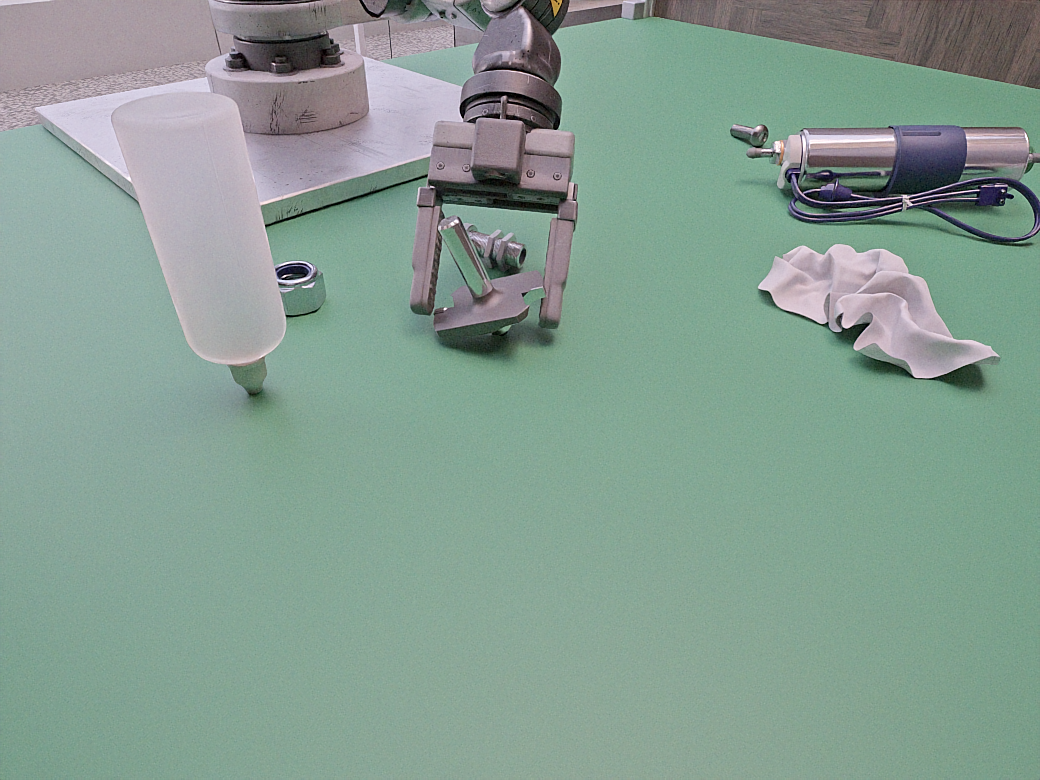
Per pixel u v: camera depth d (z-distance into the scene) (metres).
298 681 0.220
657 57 0.939
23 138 0.634
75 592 0.245
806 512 0.282
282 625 0.236
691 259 0.460
